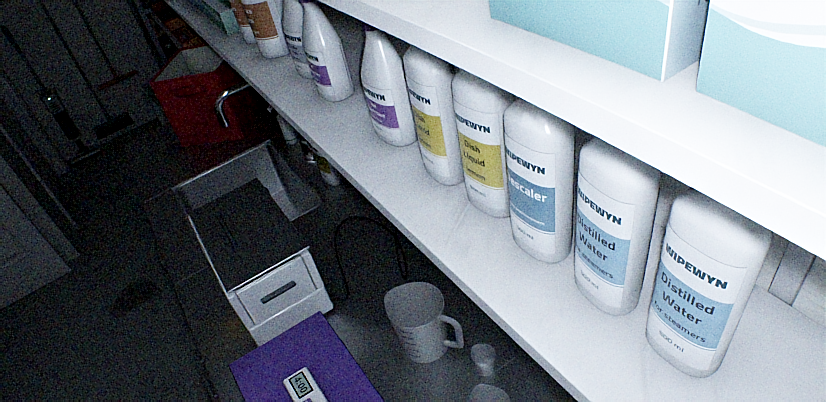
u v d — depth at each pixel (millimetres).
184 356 2366
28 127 3562
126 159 3840
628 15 283
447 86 630
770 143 235
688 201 380
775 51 226
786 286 496
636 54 292
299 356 1007
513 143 522
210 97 1800
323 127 901
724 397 446
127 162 3803
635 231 448
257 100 2035
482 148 600
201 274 1422
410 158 791
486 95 551
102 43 3763
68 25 3575
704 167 240
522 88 331
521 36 358
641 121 264
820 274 469
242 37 1306
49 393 2320
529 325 541
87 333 2571
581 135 677
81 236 3209
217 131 1900
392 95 757
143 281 2794
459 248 638
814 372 445
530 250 602
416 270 1305
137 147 2035
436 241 654
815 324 479
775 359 462
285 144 1845
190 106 1833
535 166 513
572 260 595
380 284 1291
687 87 280
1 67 3438
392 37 993
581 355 504
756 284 543
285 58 1153
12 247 2697
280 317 1160
